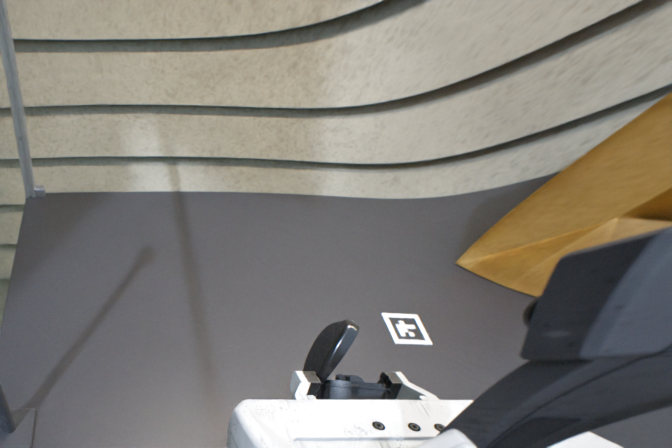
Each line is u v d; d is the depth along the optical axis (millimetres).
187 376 621
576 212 674
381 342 658
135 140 884
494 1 774
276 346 653
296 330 671
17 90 714
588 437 252
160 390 608
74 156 908
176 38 740
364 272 753
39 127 861
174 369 629
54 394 605
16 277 745
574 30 821
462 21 777
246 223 832
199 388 609
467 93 846
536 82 860
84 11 707
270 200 881
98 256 776
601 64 868
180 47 749
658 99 934
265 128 862
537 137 929
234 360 638
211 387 610
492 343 658
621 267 145
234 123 856
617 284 145
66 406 593
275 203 875
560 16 806
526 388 164
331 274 748
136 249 787
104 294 720
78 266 760
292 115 841
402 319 687
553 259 692
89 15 710
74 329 675
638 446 558
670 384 158
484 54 808
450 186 966
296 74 782
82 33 725
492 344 656
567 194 670
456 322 685
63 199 881
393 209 875
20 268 758
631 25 847
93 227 825
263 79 786
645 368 153
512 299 713
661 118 630
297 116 843
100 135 876
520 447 185
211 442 560
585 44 846
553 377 157
